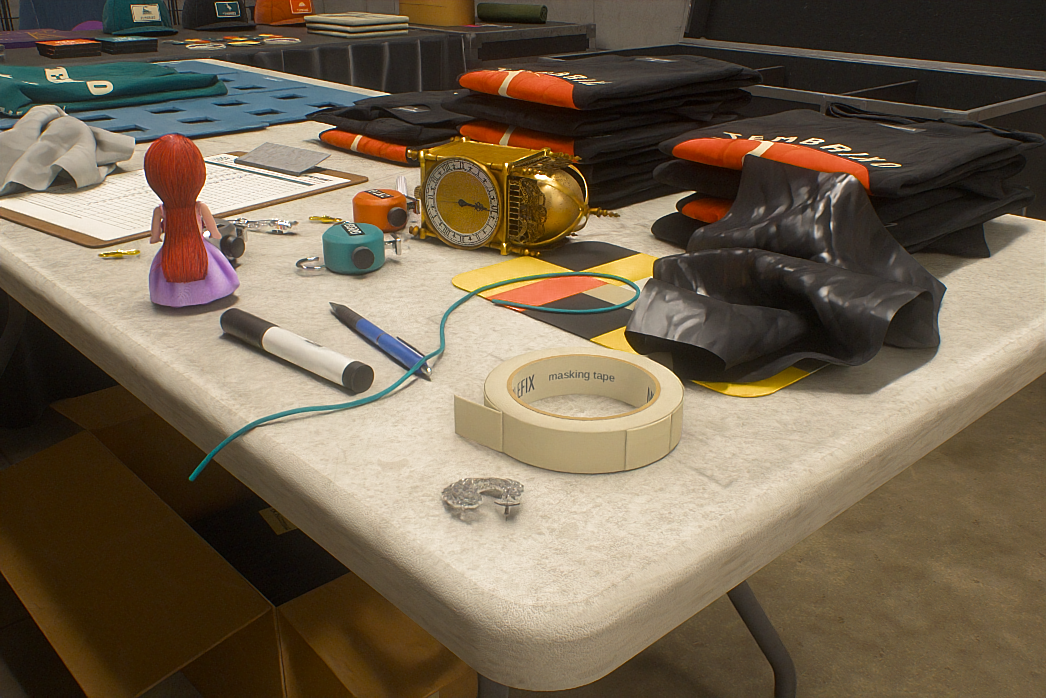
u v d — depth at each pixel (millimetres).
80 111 1379
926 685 1379
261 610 1054
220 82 1511
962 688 1374
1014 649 1450
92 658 1025
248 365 589
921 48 2459
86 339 673
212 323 652
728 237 704
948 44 2410
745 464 480
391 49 2454
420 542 418
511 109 935
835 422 522
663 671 1403
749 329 568
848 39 2597
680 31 3179
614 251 799
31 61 1991
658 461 483
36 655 1429
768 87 2044
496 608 380
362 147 1132
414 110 1205
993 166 811
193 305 684
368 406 538
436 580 400
